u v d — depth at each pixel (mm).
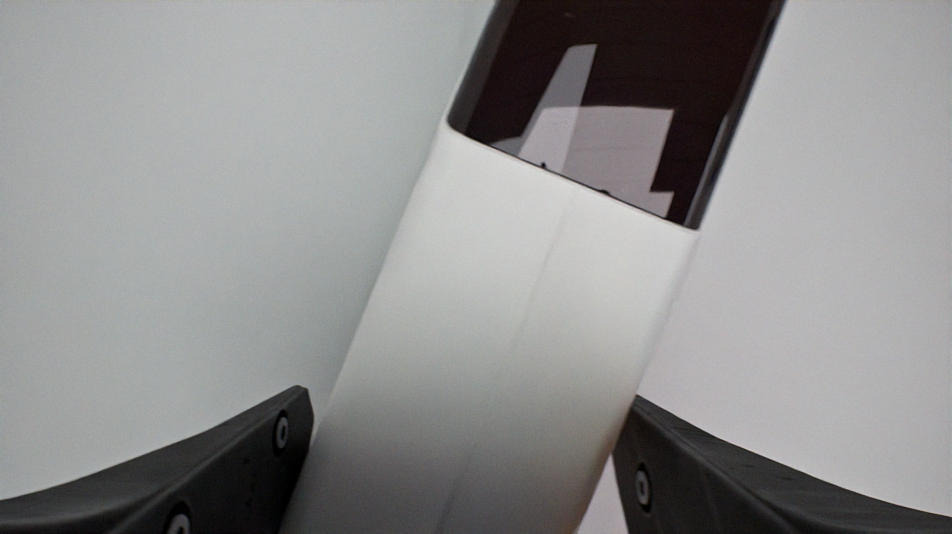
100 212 191
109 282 192
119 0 187
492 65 115
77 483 78
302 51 190
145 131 190
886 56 198
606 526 204
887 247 202
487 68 115
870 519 66
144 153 190
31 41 187
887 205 202
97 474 82
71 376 194
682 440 102
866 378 205
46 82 188
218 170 192
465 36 192
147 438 196
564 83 114
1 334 192
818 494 78
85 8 187
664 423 111
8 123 188
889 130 200
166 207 192
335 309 196
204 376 195
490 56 115
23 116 188
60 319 192
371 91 192
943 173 202
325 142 192
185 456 90
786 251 201
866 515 68
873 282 203
